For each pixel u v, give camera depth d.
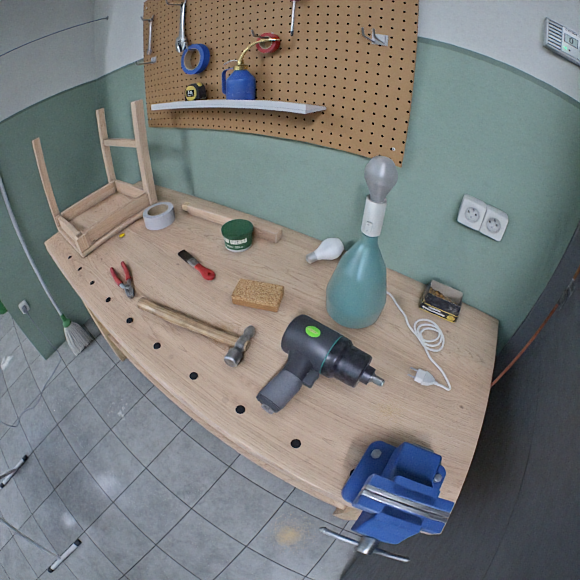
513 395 0.581
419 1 0.313
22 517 0.565
